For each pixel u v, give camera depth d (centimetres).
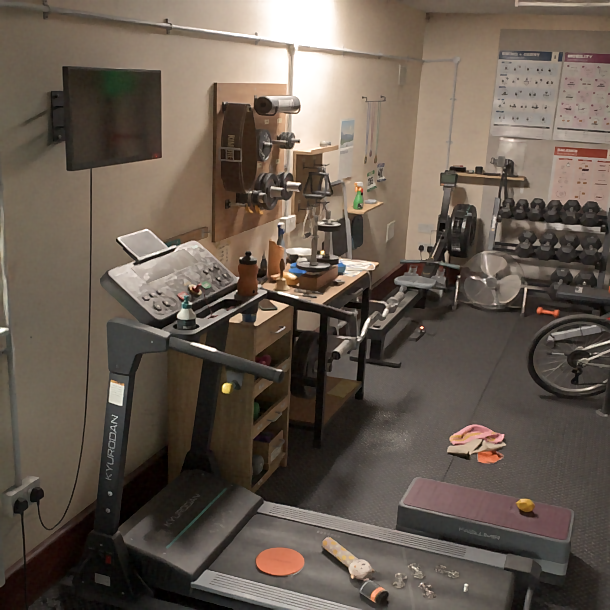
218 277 300.6
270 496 366.3
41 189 262.8
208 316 280.2
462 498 332.8
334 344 396.9
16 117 247.0
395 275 733.8
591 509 366.9
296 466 395.4
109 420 265.3
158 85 294.7
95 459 316.9
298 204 479.0
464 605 273.9
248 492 332.8
